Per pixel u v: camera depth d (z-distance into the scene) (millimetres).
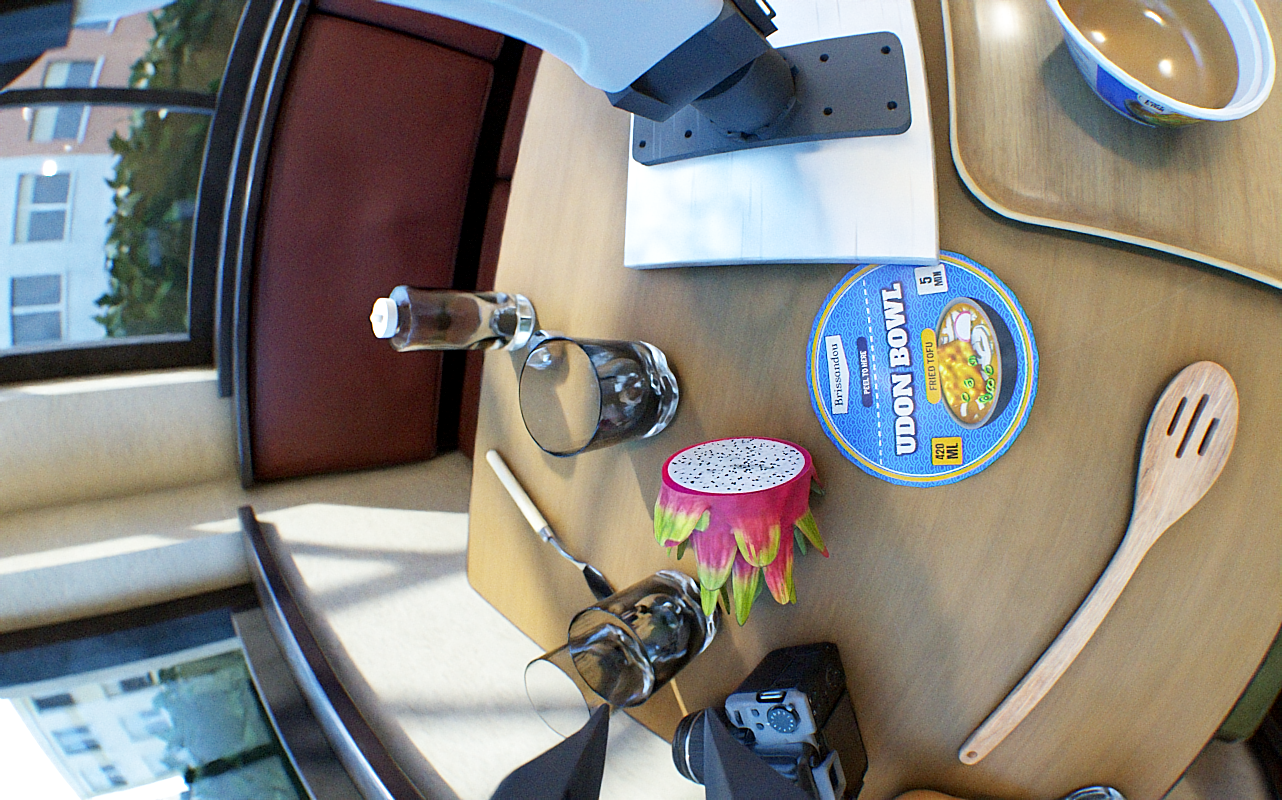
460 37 734
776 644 335
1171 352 165
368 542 704
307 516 716
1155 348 171
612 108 381
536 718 471
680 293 360
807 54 249
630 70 167
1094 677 193
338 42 582
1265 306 116
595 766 149
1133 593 182
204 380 658
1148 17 117
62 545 381
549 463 465
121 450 544
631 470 404
